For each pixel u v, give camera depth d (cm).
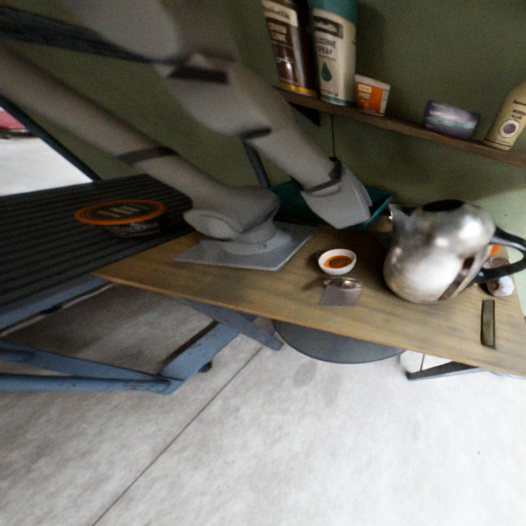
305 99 33.8
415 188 61.1
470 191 58.5
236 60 18.9
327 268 31.5
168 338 77.5
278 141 21.6
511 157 35.3
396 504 58.1
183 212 53.3
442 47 36.3
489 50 35.6
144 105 55.3
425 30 35.1
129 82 51.1
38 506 46.3
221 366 74.4
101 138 19.8
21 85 16.5
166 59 15.2
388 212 59.2
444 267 24.3
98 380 42.2
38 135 60.0
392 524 55.2
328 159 27.8
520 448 75.0
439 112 36.4
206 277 29.4
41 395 59.3
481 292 40.4
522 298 101.5
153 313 83.2
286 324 40.5
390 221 55.2
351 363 37.9
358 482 59.8
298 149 23.3
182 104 17.3
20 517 44.8
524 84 31.3
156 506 49.5
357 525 53.9
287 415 67.9
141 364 69.8
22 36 21.9
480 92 40.4
